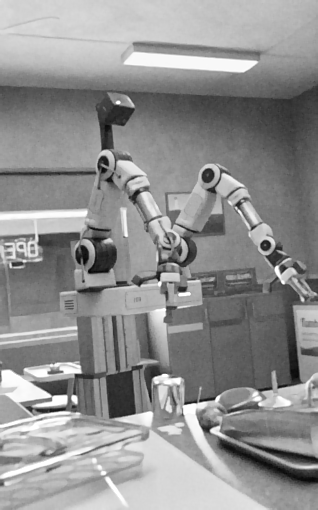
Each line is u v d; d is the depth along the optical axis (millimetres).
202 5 4383
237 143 6663
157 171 6253
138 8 4341
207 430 1243
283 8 4553
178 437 1208
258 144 6771
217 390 5756
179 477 911
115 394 2021
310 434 976
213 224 6439
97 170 1751
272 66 5825
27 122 5760
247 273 6552
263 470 962
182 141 6397
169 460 1001
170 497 831
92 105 6033
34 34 4625
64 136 5892
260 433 1058
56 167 5835
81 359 2034
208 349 5755
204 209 2006
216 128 6574
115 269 2007
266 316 6039
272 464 965
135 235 6097
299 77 6233
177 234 1590
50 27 4526
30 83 5704
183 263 2021
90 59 5234
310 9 4613
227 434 1120
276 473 943
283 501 826
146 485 888
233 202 1930
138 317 6035
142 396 2100
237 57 5338
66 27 4551
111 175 1720
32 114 5786
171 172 6315
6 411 2352
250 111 6766
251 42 5170
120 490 877
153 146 6259
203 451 1096
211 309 5804
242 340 5909
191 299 1948
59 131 5877
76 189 5874
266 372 5985
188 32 4843
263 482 907
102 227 1771
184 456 1037
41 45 4844
